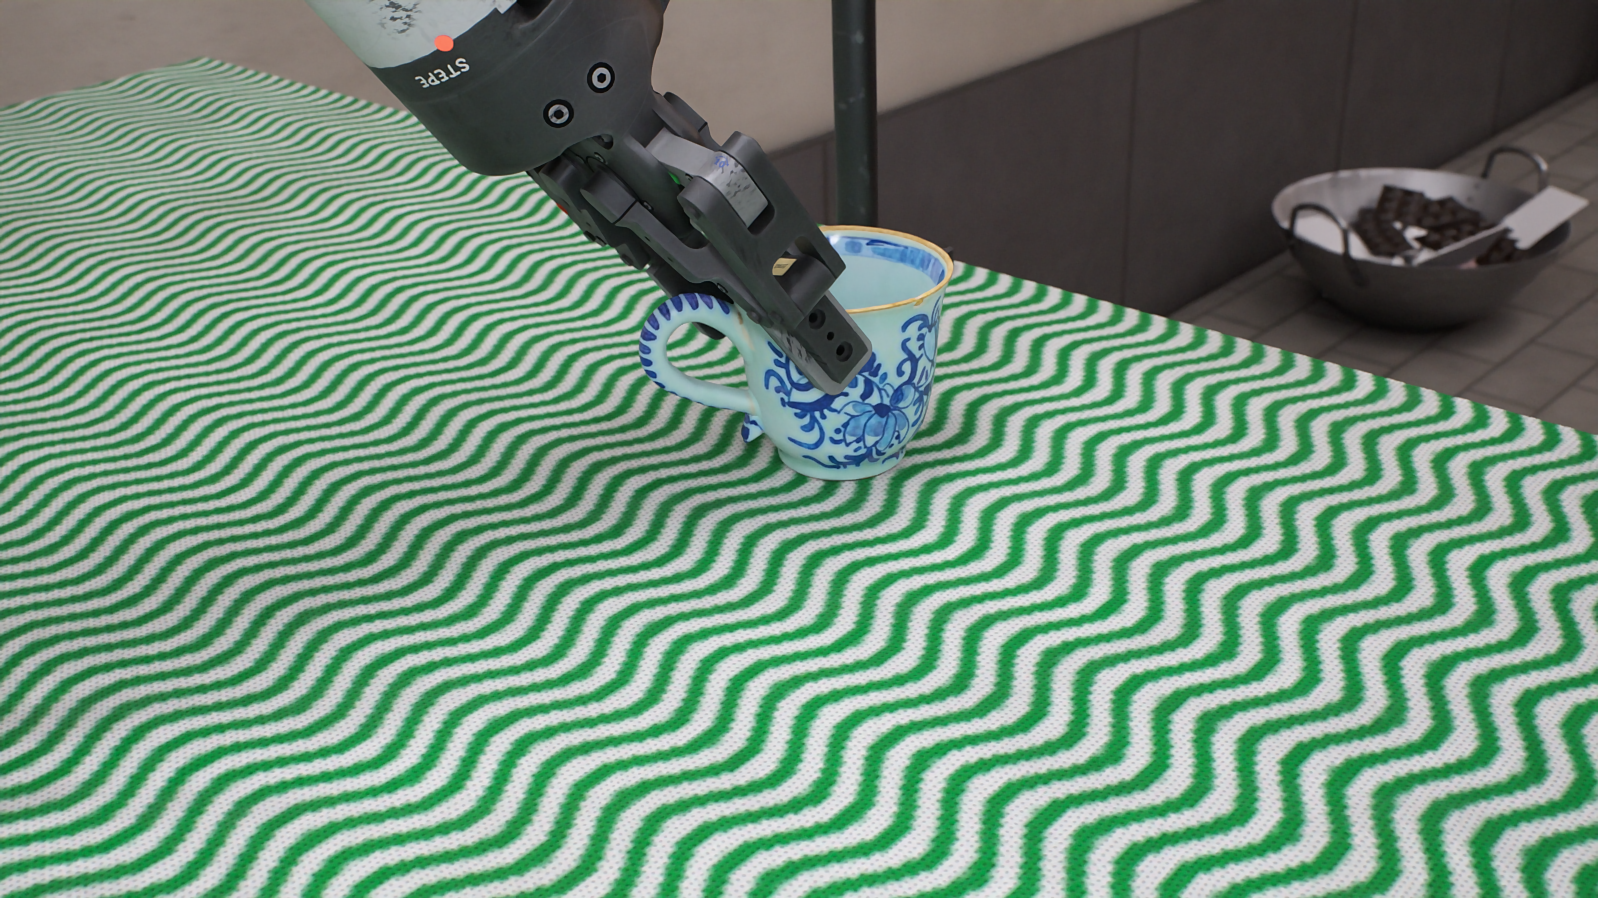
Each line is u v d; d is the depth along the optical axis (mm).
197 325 738
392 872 432
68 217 863
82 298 769
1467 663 497
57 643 526
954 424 637
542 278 774
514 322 732
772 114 1865
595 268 783
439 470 617
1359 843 431
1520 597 526
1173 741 469
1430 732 469
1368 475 595
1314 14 2631
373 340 719
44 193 896
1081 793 451
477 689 499
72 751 479
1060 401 651
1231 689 489
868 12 705
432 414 657
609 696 494
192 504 600
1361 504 578
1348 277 2419
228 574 559
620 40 477
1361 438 619
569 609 535
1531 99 3350
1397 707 479
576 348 706
